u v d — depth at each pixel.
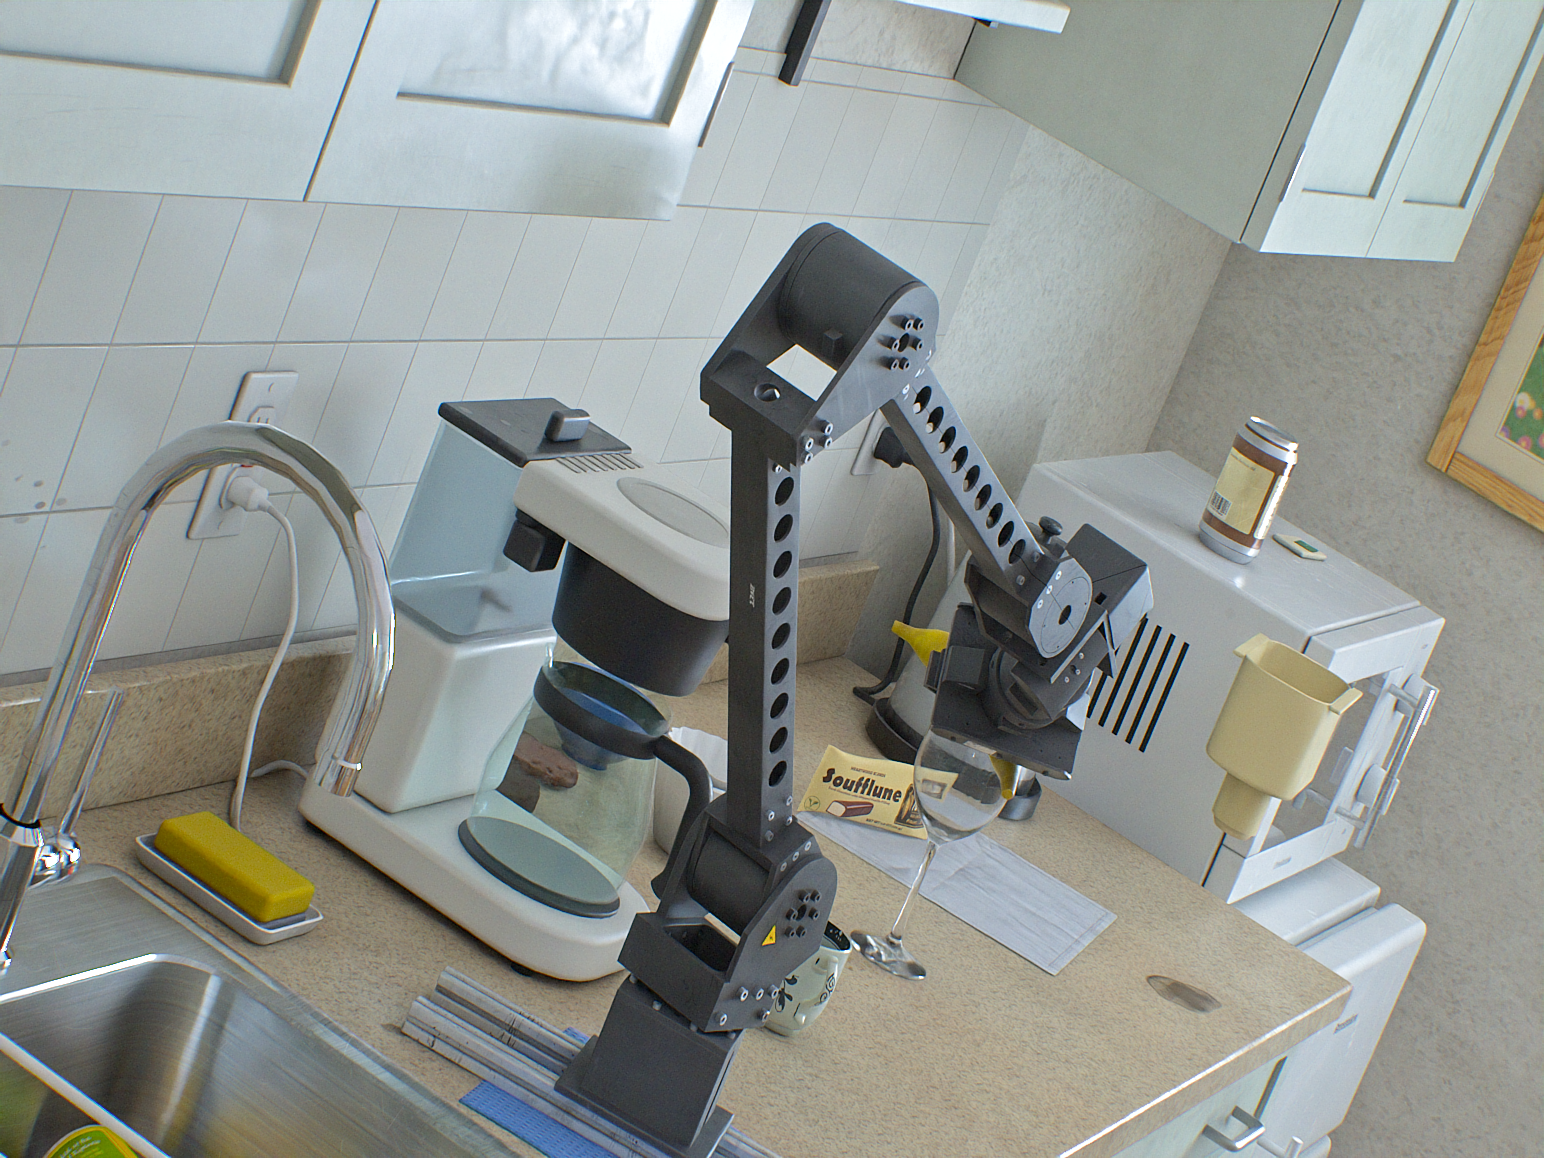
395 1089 2.667
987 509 2.765
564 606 2.968
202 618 2.941
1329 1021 3.920
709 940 2.800
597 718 2.963
